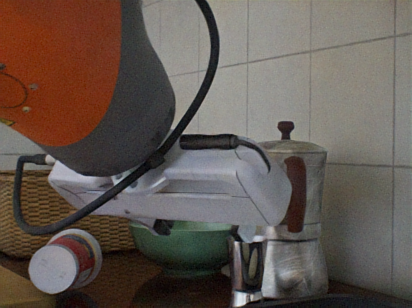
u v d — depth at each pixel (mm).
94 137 417
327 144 862
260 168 464
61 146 423
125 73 401
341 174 839
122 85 403
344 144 835
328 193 861
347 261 830
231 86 1060
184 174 478
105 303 719
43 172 1243
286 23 937
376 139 788
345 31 834
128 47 398
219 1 1092
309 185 746
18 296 688
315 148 748
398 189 758
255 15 1003
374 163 790
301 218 694
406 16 748
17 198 538
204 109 1133
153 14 1303
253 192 467
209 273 884
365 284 803
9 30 336
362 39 808
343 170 836
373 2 792
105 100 399
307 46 898
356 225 816
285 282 736
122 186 471
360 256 810
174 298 745
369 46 798
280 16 949
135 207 549
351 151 824
